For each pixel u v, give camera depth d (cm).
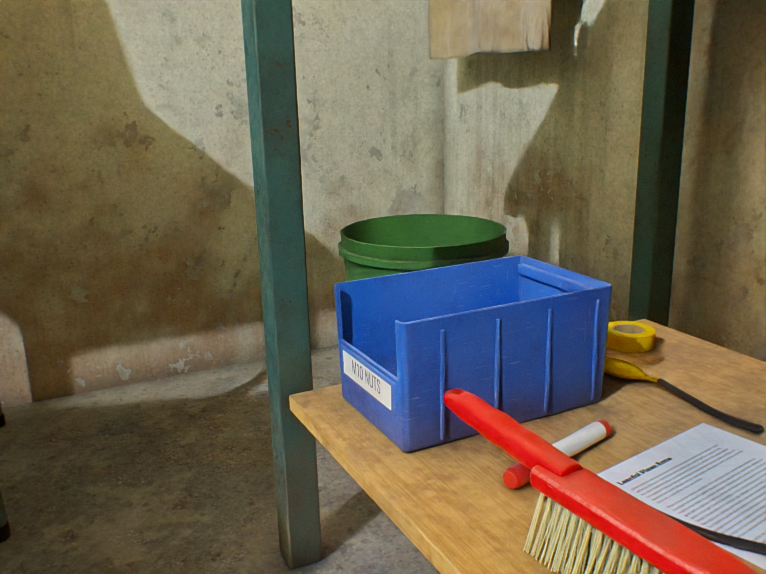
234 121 138.8
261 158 74.4
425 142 157.5
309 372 81.8
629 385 81.1
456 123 154.2
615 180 116.3
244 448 115.8
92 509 100.4
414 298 81.0
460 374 67.9
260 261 79.8
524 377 71.4
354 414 75.9
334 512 98.2
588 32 116.9
